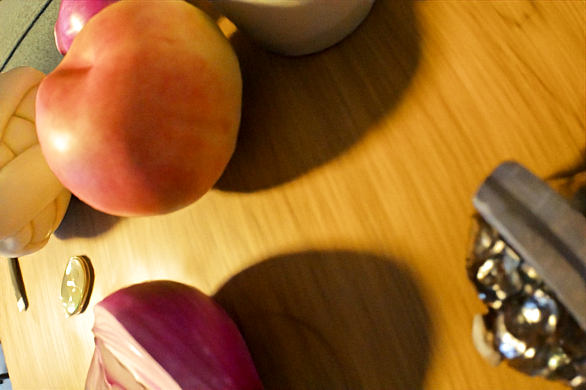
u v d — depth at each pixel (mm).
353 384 117
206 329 99
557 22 100
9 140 137
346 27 128
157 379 91
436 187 115
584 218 62
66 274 187
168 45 92
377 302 118
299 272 131
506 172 72
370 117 127
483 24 113
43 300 205
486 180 73
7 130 137
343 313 122
